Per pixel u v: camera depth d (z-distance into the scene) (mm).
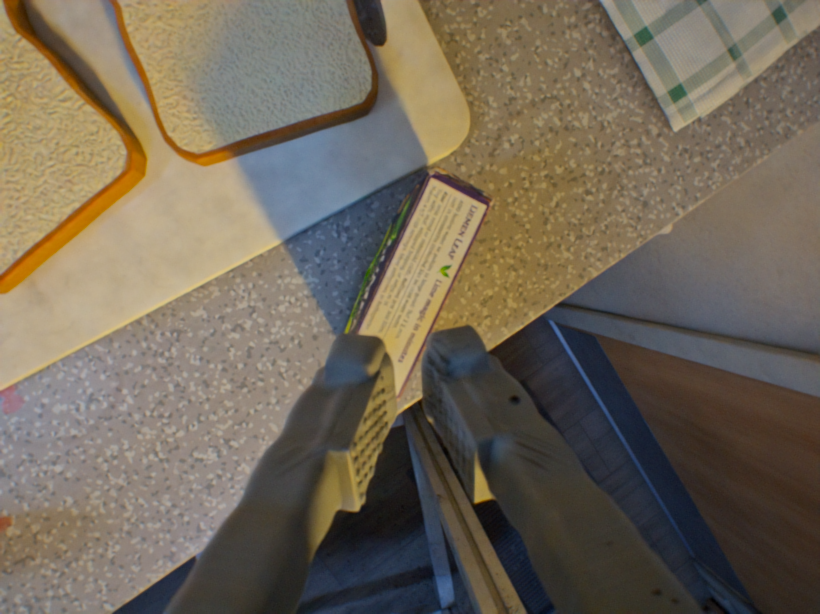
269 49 202
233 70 200
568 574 81
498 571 486
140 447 231
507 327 254
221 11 198
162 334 228
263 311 234
